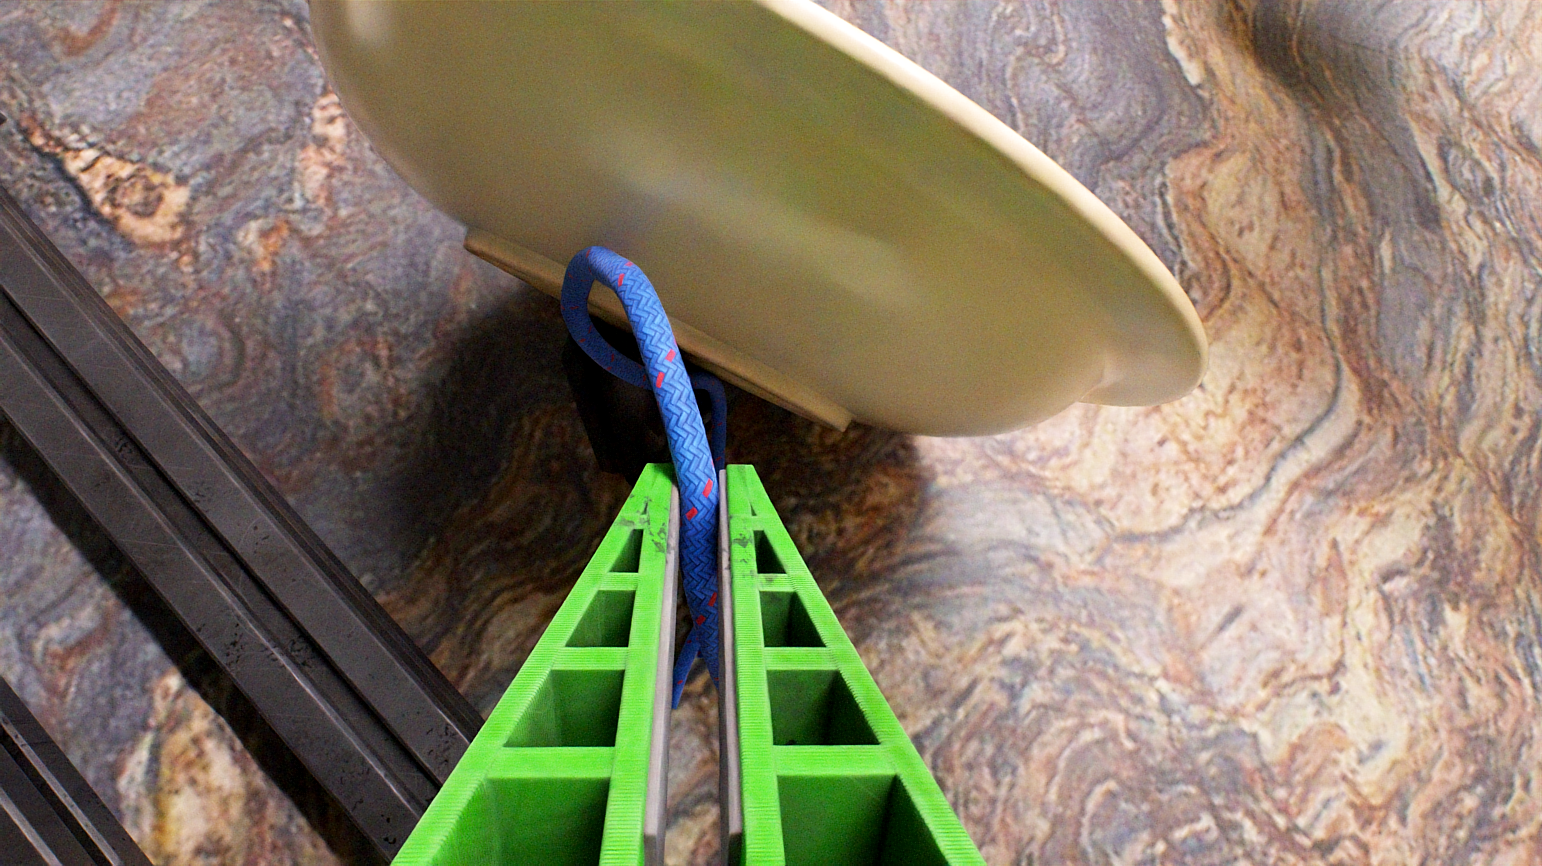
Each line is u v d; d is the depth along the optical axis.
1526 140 0.427
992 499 0.351
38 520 0.318
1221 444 0.367
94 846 0.276
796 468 0.348
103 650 0.307
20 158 0.358
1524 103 0.434
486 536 0.330
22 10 0.378
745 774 0.073
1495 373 0.388
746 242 0.144
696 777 0.312
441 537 0.328
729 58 0.128
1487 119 0.429
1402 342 0.388
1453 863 0.325
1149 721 0.331
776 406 0.355
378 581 0.322
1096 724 0.329
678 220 0.144
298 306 0.350
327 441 0.335
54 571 0.313
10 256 0.304
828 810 0.076
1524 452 0.378
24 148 0.359
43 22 0.377
